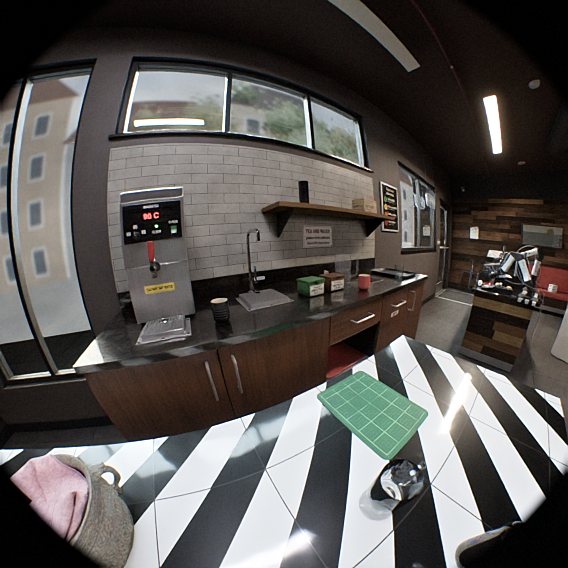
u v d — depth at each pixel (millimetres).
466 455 207
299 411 470
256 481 264
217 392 608
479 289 1275
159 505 168
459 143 1799
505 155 1503
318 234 1430
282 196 1223
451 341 1720
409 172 2153
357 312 914
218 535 140
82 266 684
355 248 1677
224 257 1113
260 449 348
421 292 1369
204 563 87
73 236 648
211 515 176
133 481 198
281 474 282
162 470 249
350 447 334
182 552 96
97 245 717
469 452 210
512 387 308
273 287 1205
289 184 1230
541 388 591
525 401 237
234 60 780
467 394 376
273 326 657
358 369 631
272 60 901
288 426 419
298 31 657
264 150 1086
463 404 349
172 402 523
